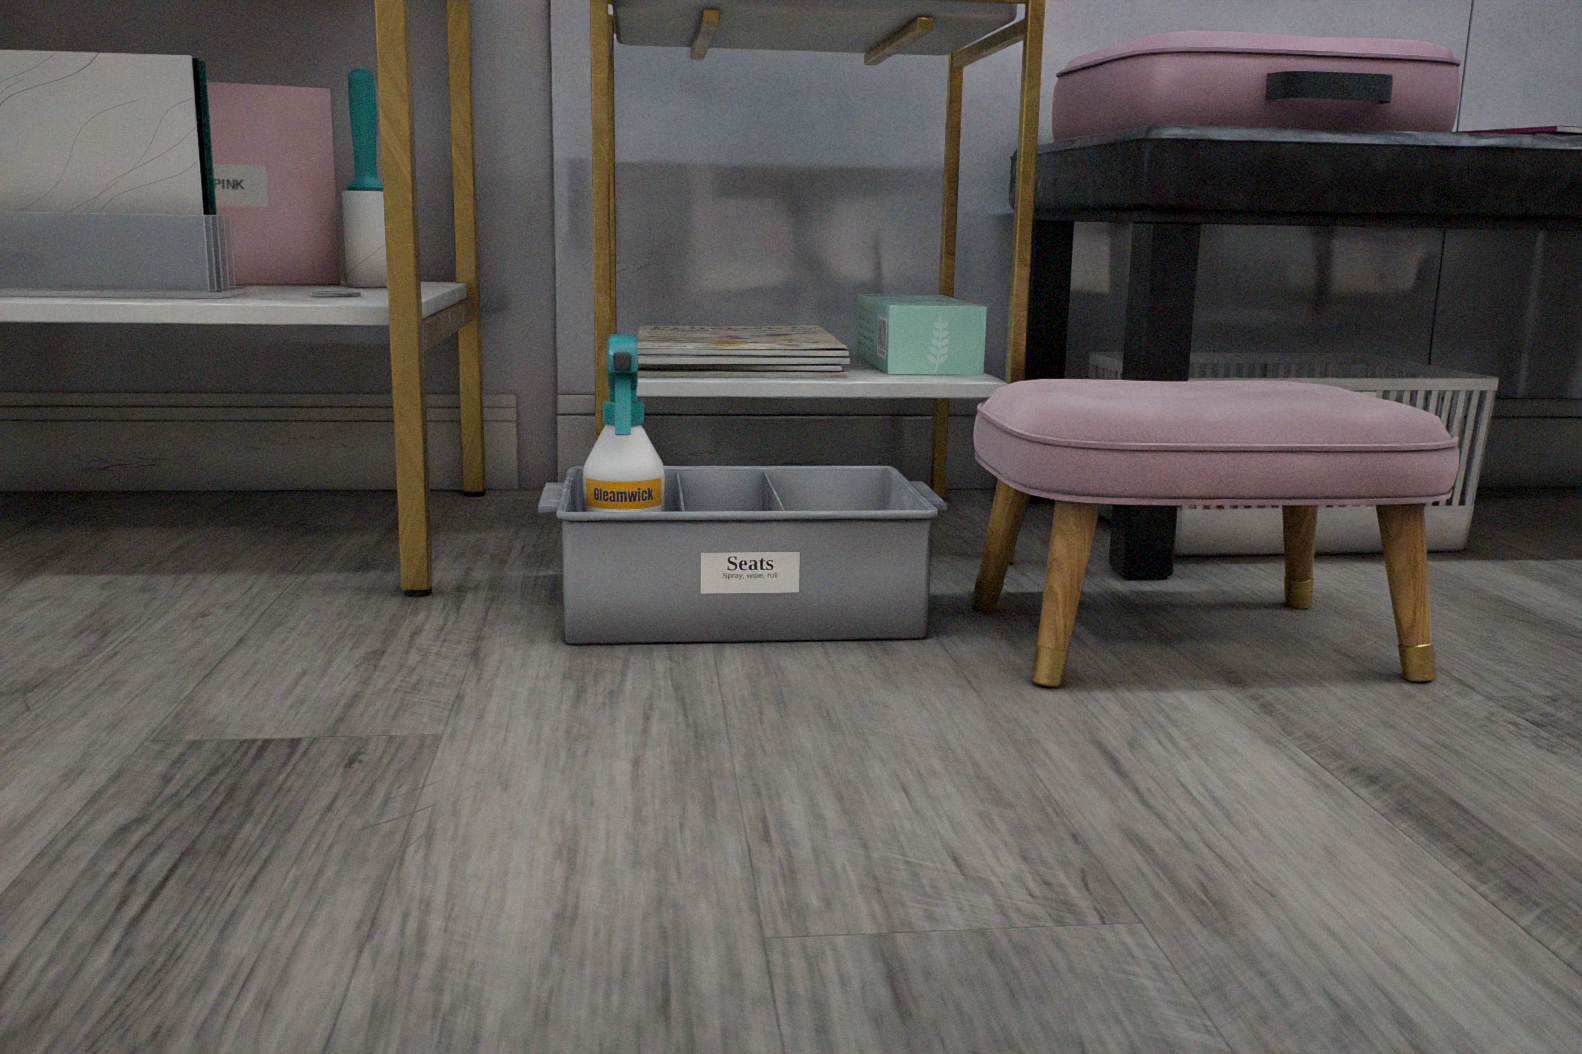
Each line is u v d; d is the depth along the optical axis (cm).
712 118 165.1
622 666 105.6
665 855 74.6
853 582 111.8
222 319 119.9
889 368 139.8
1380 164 125.8
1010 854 75.5
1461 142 126.4
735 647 110.8
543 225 166.4
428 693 98.9
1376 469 99.2
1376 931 68.0
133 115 124.4
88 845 74.5
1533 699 102.2
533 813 79.5
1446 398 143.0
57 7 155.2
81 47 156.4
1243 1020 60.1
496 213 165.5
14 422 163.5
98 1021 58.4
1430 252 179.0
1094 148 136.5
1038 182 155.3
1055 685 102.1
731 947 65.3
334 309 120.7
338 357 167.2
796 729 93.3
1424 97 133.4
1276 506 169.4
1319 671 107.6
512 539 146.0
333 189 150.6
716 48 163.4
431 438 169.5
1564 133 143.8
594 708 96.6
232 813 78.7
